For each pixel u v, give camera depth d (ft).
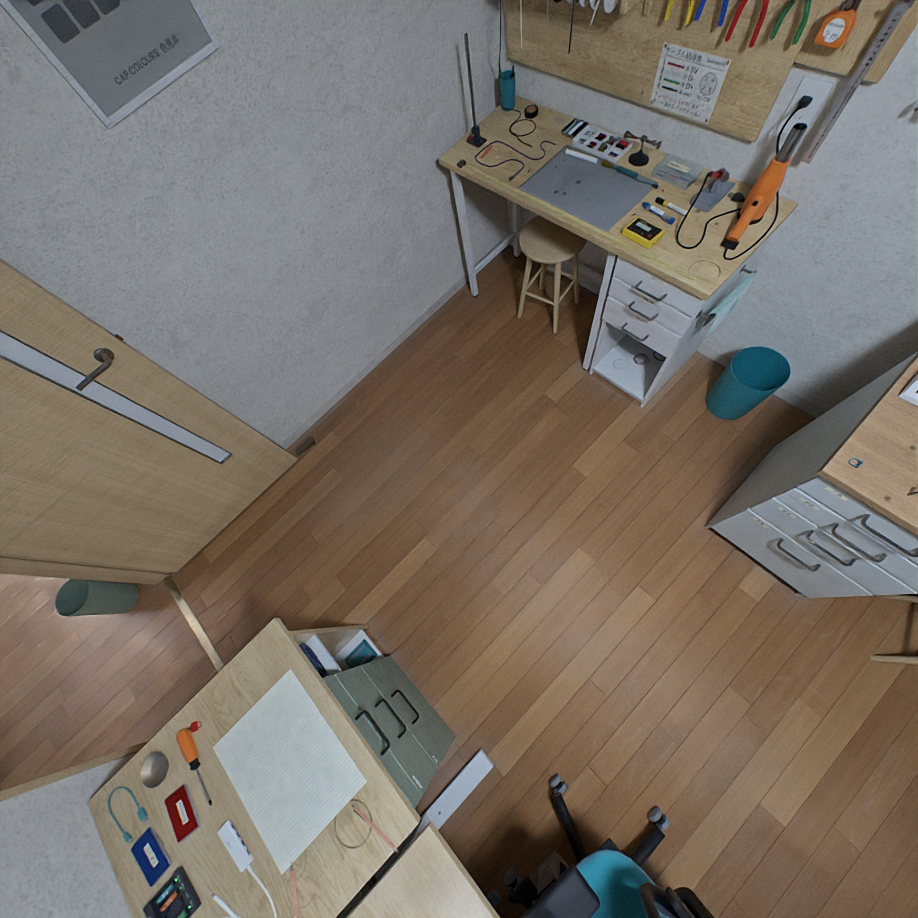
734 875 4.139
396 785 2.901
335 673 4.066
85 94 2.903
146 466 4.839
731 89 3.592
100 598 5.852
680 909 2.512
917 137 3.085
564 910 2.722
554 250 5.462
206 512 6.046
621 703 4.815
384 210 5.282
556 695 4.962
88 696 6.033
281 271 4.834
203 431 5.088
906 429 3.050
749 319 5.183
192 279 4.214
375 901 2.702
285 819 2.900
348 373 6.797
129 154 3.296
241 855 2.838
